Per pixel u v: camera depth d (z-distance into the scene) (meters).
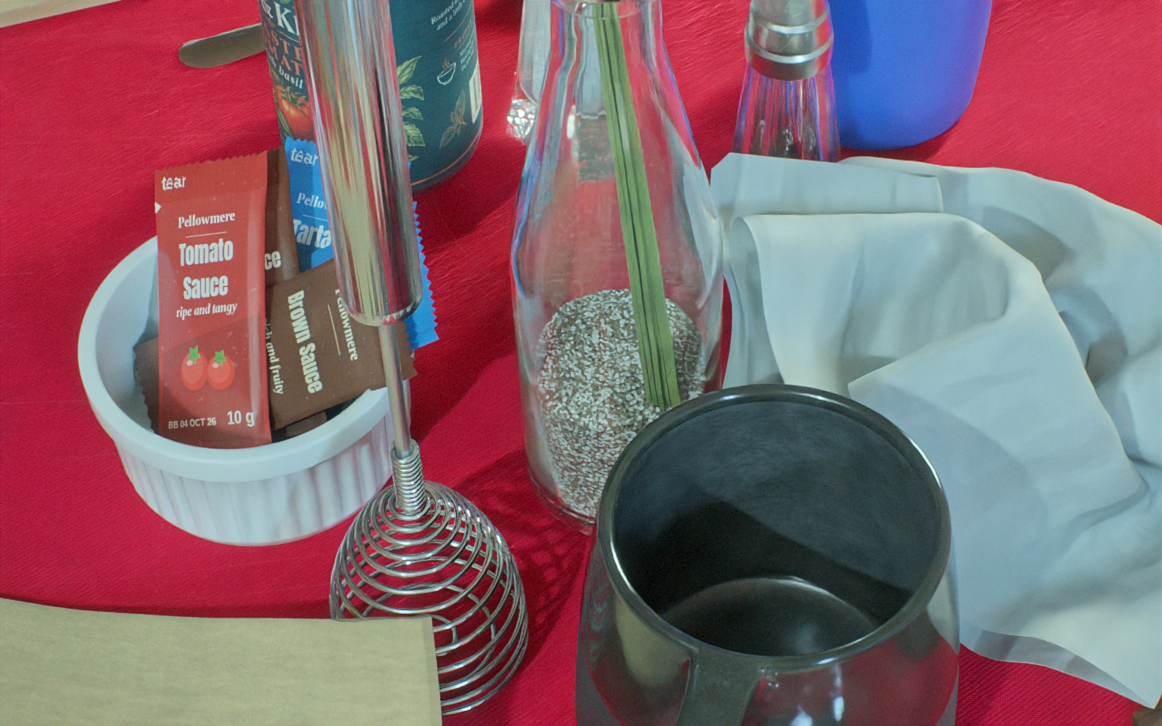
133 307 0.705
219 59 0.821
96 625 0.667
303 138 0.762
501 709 0.654
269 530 0.683
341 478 0.681
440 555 0.688
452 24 0.736
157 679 0.653
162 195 0.703
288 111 0.759
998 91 0.800
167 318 0.698
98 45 0.829
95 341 0.681
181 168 0.699
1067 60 0.809
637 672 0.572
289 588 0.682
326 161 0.514
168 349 0.697
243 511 0.675
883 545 0.639
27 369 0.737
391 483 0.704
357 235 0.528
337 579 0.636
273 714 0.635
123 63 0.823
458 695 0.658
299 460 0.657
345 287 0.545
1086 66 0.807
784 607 0.664
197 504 0.676
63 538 0.695
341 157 0.510
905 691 0.572
